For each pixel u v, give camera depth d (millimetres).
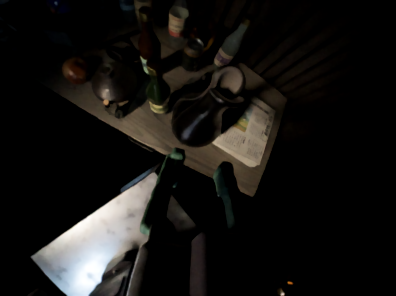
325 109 551
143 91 410
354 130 538
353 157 718
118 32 401
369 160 638
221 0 357
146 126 402
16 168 836
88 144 1082
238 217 105
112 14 394
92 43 372
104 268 289
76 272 262
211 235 53
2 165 785
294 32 346
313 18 278
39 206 874
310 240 1733
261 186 1535
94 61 371
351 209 1292
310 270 847
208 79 437
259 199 1511
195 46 346
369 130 474
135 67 409
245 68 535
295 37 359
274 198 1577
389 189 734
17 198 803
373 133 471
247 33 417
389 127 387
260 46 460
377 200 1025
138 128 395
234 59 524
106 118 371
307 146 961
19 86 891
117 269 263
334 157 857
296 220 1311
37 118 946
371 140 512
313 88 496
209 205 1338
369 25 203
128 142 1188
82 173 1041
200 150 442
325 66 384
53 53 329
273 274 1478
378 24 187
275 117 550
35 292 99
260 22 359
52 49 328
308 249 1710
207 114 219
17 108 878
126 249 316
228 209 119
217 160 455
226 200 129
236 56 540
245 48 481
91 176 1062
